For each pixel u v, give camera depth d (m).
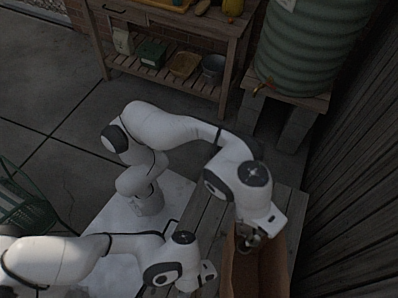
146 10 1.742
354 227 0.997
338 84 2.182
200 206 1.301
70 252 0.669
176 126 0.773
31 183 1.202
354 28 1.363
